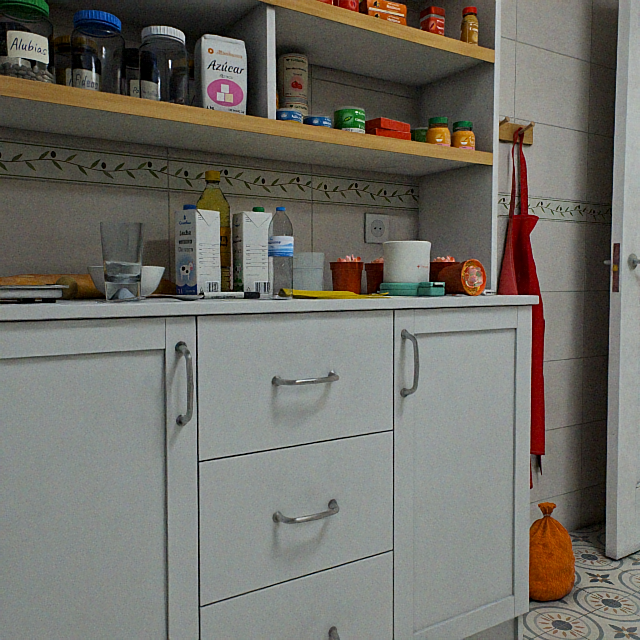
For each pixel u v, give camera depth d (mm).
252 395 1195
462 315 1482
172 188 1526
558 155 2287
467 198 1761
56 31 1375
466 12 1652
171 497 1118
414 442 1430
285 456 1240
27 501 1000
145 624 1112
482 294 1642
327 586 1308
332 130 1405
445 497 1489
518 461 1610
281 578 1247
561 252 2322
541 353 2162
